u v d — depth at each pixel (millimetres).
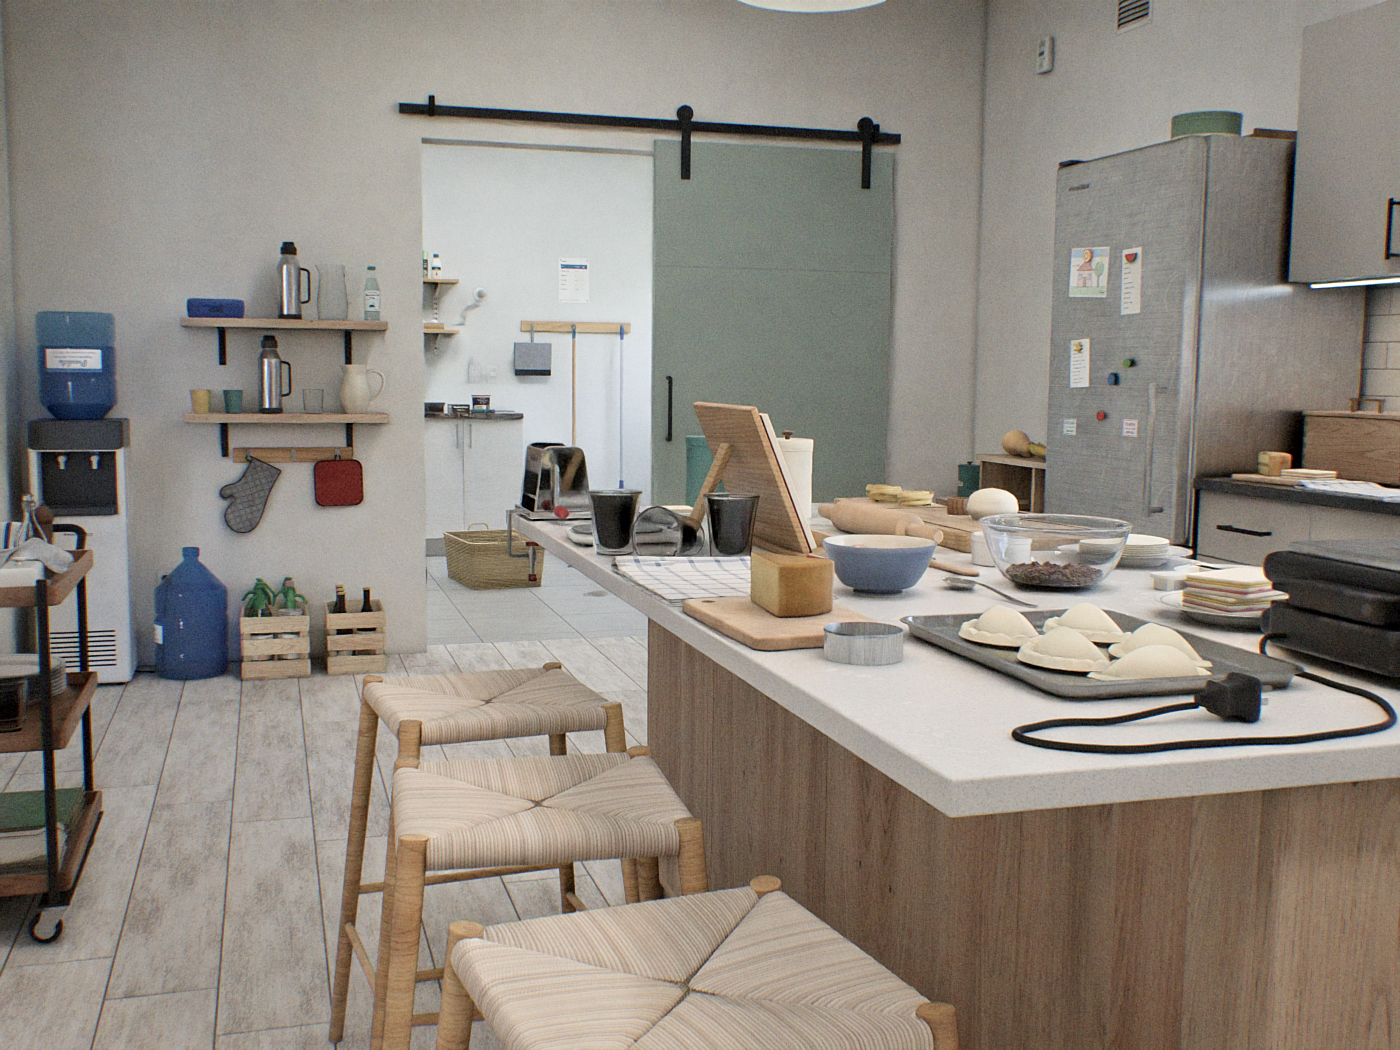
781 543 2251
